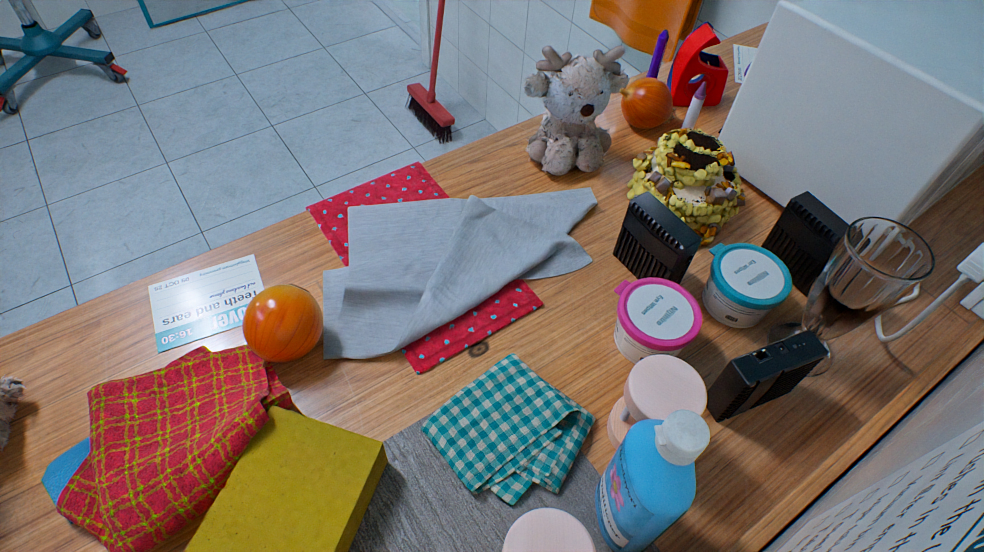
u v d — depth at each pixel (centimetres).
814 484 50.5
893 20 63.8
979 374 43.7
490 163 82.9
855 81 63.0
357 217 74.8
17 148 211.2
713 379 63.2
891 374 64.5
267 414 52.1
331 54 255.4
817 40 64.3
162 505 49.3
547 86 74.2
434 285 66.5
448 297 66.2
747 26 120.6
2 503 52.4
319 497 49.4
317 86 240.8
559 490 54.7
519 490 54.2
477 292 67.0
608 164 83.8
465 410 57.8
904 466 34.2
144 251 184.5
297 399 59.8
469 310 66.9
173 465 50.4
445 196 77.9
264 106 231.5
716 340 66.3
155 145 215.0
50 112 224.3
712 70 87.8
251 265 70.0
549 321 67.0
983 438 24.8
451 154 83.8
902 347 66.7
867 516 28.7
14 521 51.5
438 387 61.3
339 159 214.2
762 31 108.5
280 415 53.7
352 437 52.7
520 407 58.3
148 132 219.3
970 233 78.4
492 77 213.8
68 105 227.3
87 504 50.8
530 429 57.1
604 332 66.3
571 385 62.1
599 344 65.3
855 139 65.9
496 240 73.3
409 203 76.7
